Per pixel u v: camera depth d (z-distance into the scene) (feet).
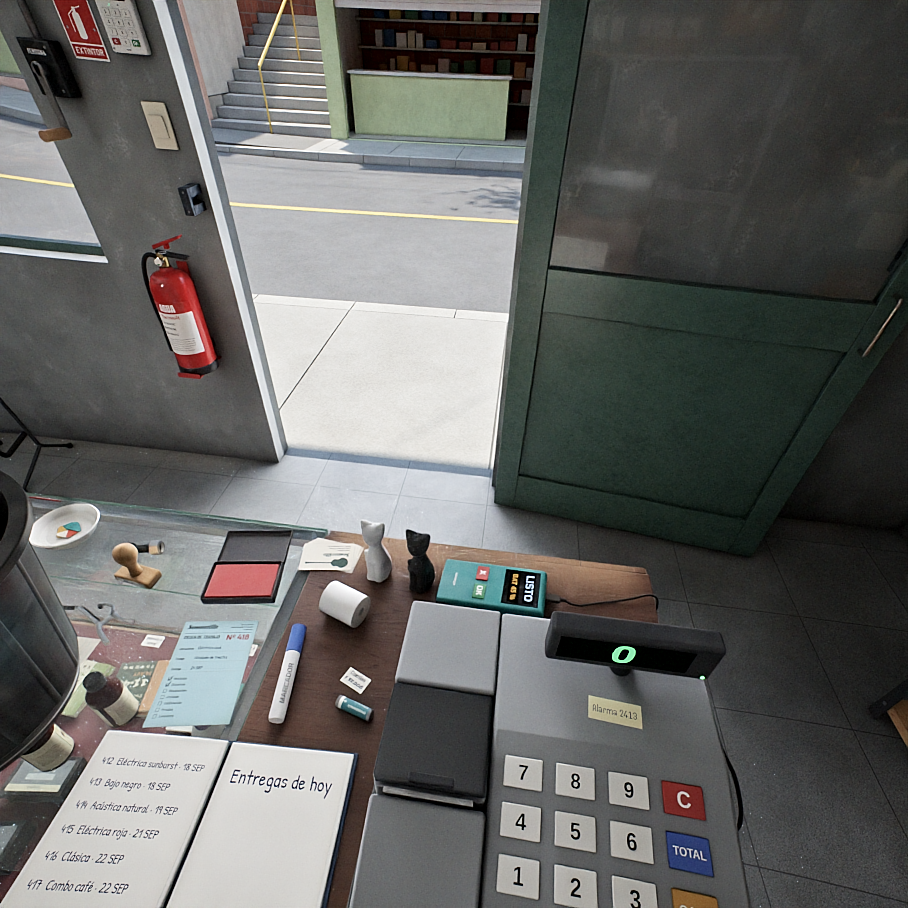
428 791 1.454
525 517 7.331
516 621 1.835
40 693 1.928
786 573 6.656
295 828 1.791
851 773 4.884
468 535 7.047
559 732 1.544
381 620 2.460
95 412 7.970
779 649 5.824
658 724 1.569
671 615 6.134
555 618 1.585
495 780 1.476
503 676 1.676
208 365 6.548
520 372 6.001
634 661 1.603
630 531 7.093
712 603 6.276
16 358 7.483
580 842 1.390
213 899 1.652
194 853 1.738
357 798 1.887
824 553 6.932
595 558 6.782
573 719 1.574
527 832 1.403
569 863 1.371
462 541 6.962
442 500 7.559
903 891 4.274
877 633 6.023
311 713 2.117
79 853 1.734
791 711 5.295
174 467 7.989
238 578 2.571
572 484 6.908
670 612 6.166
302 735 2.050
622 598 2.585
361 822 1.830
